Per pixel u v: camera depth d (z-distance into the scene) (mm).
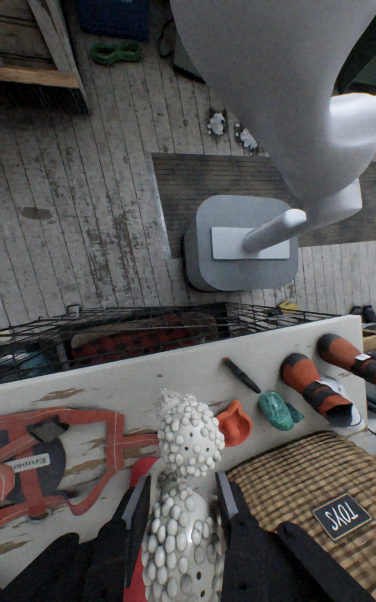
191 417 105
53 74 546
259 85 78
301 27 59
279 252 661
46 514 244
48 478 237
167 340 853
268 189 962
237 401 277
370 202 1128
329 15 57
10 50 543
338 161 155
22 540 240
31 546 243
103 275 818
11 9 470
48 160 732
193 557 75
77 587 58
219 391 287
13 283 742
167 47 793
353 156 158
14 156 705
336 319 337
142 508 88
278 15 56
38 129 715
